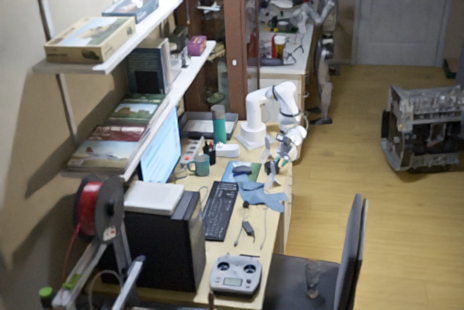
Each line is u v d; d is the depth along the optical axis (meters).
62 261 1.886
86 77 1.982
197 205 1.899
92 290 2.030
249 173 2.661
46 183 1.748
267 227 2.302
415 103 3.621
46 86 1.713
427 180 3.850
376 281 3.005
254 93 2.823
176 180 2.661
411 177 3.894
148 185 1.921
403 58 5.717
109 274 2.011
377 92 5.208
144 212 1.823
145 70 2.229
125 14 1.915
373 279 3.020
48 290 1.360
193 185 2.615
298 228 3.449
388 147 3.892
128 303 1.848
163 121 2.112
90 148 1.878
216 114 2.806
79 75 1.927
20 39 1.558
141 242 1.888
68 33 1.697
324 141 4.419
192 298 1.963
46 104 1.719
